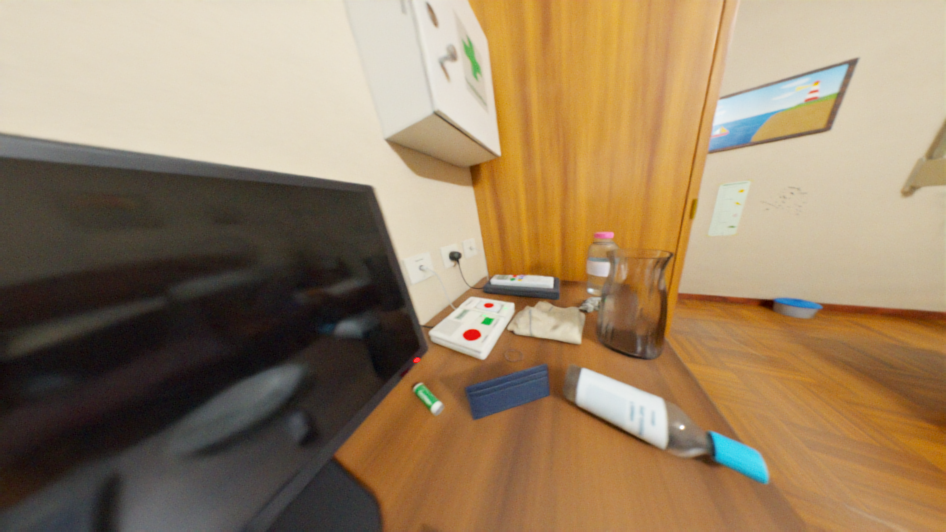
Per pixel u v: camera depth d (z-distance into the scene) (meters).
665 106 0.383
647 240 0.478
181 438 0.090
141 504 0.081
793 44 0.886
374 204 0.191
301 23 0.239
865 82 0.841
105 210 0.076
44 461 0.066
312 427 0.137
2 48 0.113
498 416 0.205
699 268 1.340
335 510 0.143
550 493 0.145
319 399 0.142
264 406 0.115
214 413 0.099
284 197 0.127
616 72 0.398
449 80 0.300
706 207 1.214
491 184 0.621
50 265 0.068
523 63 0.466
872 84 0.835
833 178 0.964
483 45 0.421
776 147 1.010
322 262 0.147
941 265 0.913
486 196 0.645
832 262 1.060
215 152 0.180
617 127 0.428
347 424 0.160
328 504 0.147
